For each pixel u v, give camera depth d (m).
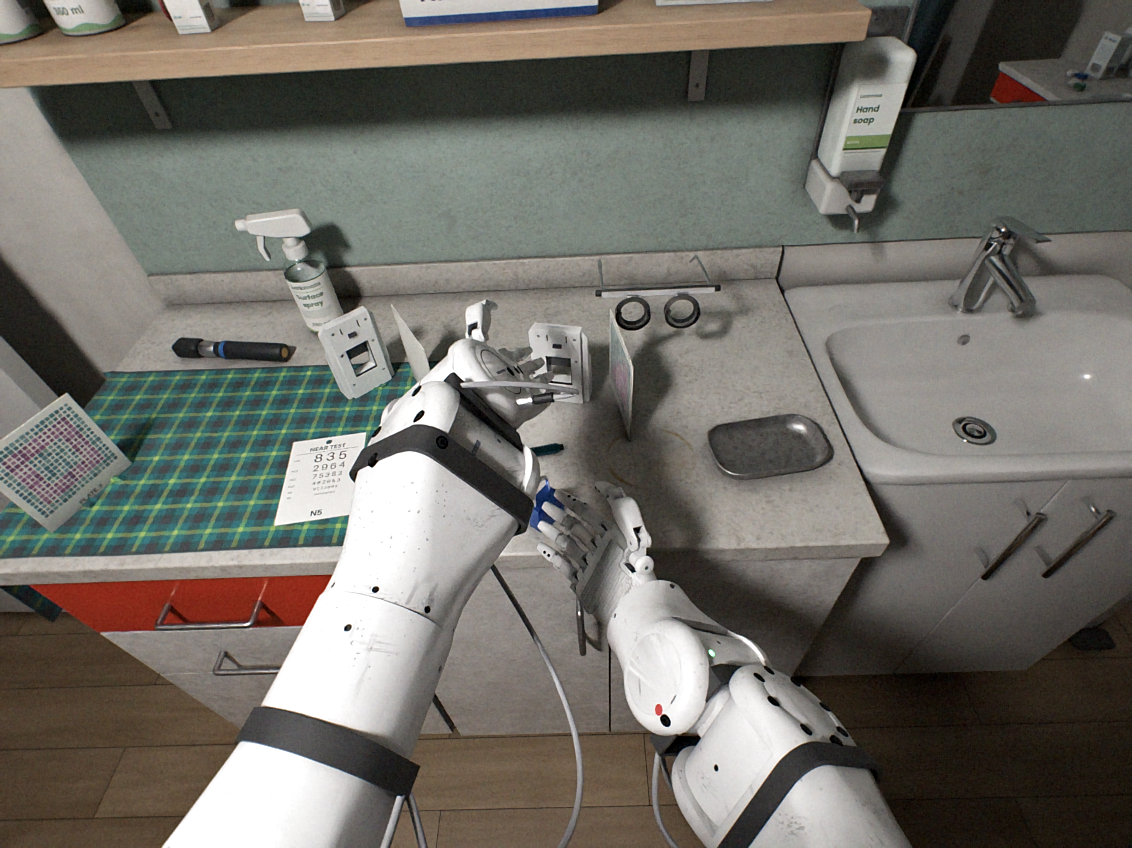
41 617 1.611
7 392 0.995
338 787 0.260
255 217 0.862
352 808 0.260
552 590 0.799
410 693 0.298
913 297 1.033
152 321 1.130
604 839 1.212
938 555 0.945
